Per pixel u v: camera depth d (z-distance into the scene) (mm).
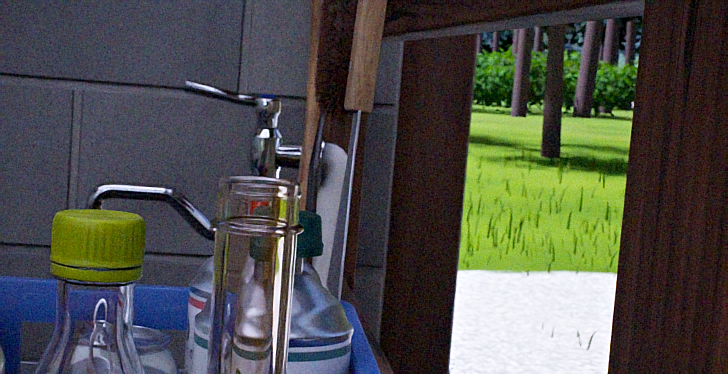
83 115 1566
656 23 292
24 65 1553
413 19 829
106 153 1574
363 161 1524
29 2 1545
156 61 1568
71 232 452
